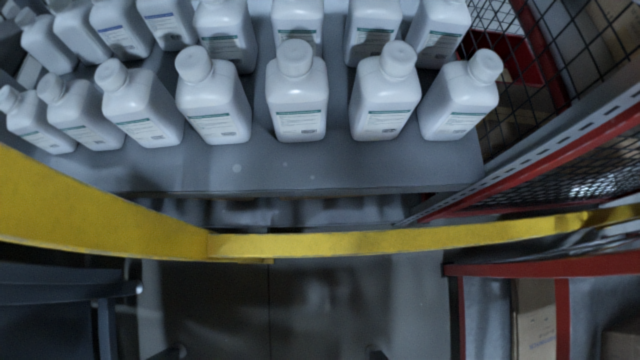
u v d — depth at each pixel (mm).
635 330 296
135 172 452
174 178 451
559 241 965
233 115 383
